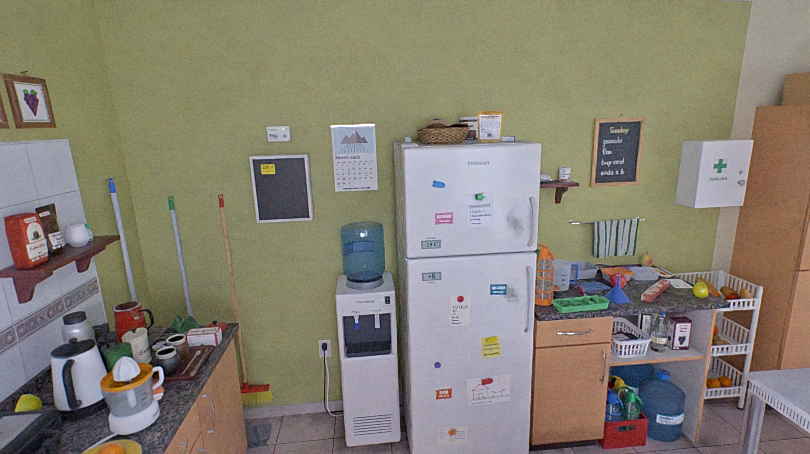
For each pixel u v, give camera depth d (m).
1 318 1.490
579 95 2.468
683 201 2.615
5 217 1.462
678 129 2.575
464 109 2.420
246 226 2.449
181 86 2.248
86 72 2.029
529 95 2.439
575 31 2.383
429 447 2.154
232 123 2.314
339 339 2.279
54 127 1.771
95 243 1.805
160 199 2.368
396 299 2.646
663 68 2.481
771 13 2.471
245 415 2.711
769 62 2.536
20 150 1.609
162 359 1.627
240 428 2.143
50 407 1.512
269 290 2.551
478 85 2.398
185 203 2.386
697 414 2.386
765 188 2.557
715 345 2.629
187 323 2.049
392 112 2.384
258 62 2.257
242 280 2.520
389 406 2.398
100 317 2.018
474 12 2.307
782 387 1.708
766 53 2.521
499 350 2.066
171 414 1.449
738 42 2.490
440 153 1.818
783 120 2.432
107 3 2.130
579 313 2.093
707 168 2.482
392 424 2.426
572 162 2.556
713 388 2.681
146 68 2.212
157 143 2.300
